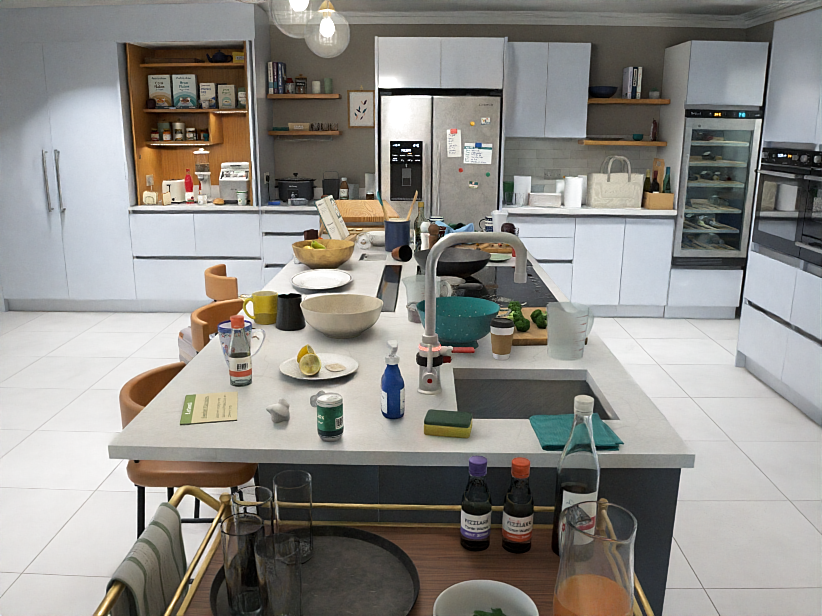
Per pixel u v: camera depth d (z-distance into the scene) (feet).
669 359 15.746
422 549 4.145
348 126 19.817
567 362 6.203
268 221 18.652
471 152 17.619
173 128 19.577
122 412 6.062
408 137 17.576
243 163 19.120
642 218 18.399
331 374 5.822
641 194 18.425
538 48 18.159
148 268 19.063
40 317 18.992
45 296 19.344
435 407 5.200
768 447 11.355
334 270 9.708
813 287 12.125
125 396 6.103
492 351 6.291
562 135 18.707
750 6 17.115
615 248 18.589
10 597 7.589
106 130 18.144
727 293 18.757
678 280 18.703
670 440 4.648
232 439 4.647
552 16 18.839
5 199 18.673
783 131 13.177
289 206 18.500
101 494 9.828
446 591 3.431
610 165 18.256
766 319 13.846
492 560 4.038
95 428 11.997
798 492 9.917
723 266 18.728
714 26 18.889
